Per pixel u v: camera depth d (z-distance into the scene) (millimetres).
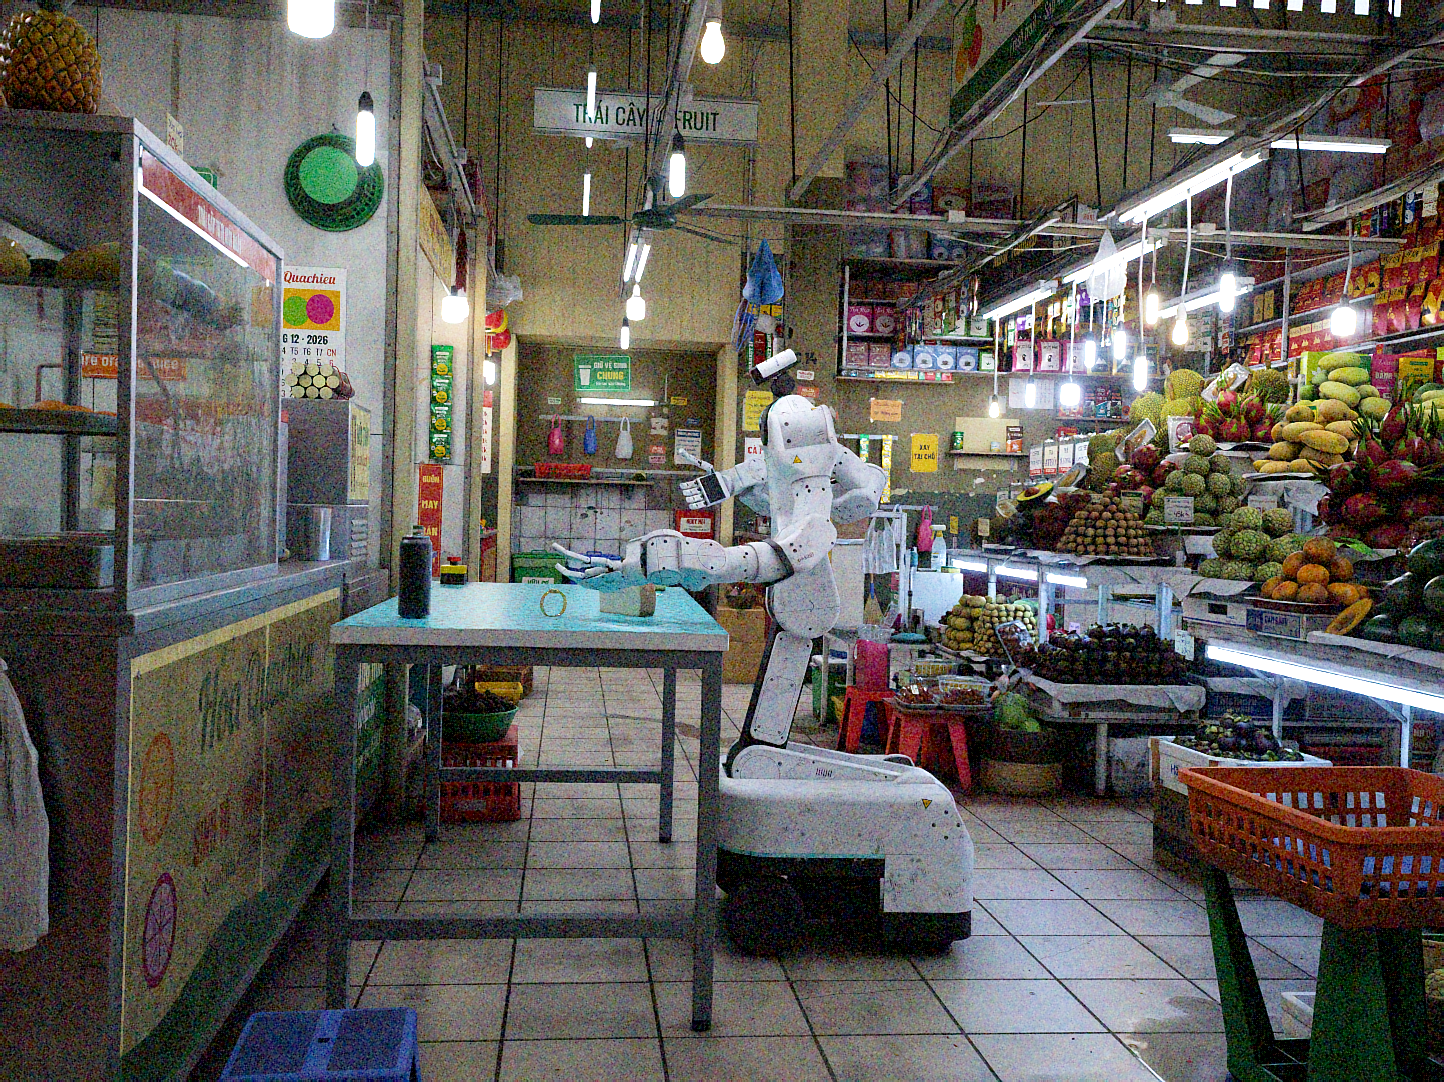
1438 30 4202
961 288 8433
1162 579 4961
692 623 2810
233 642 2318
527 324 10114
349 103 4167
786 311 8009
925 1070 2471
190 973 2119
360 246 4181
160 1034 1972
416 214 4204
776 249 10310
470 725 4297
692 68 10202
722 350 10515
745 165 10266
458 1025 2615
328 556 3330
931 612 6512
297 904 2958
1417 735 5190
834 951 3116
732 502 10323
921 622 6032
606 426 10797
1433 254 7471
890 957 3087
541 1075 2398
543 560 10261
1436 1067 1782
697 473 10880
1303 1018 2223
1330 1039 1589
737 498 10325
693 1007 2619
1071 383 8138
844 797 3056
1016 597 6663
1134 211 6331
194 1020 2153
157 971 1946
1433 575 3081
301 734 2938
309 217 4147
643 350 10814
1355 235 8108
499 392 10104
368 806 3915
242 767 2411
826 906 3189
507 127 10060
